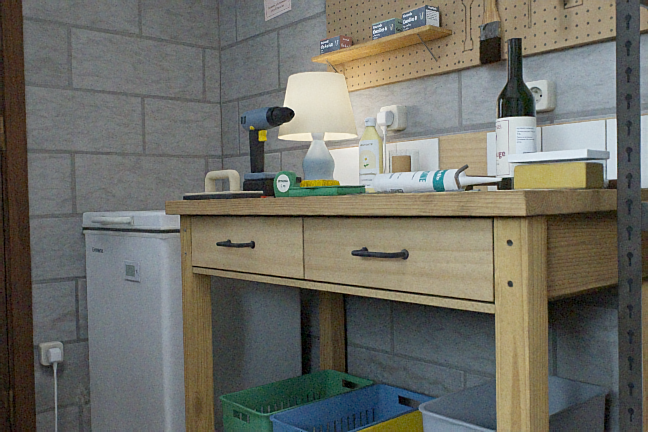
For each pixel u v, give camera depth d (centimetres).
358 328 198.3
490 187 158.1
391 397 172.5
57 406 211.4
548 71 148.1
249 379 192.3
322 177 181.3
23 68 202.4
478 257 98.3
